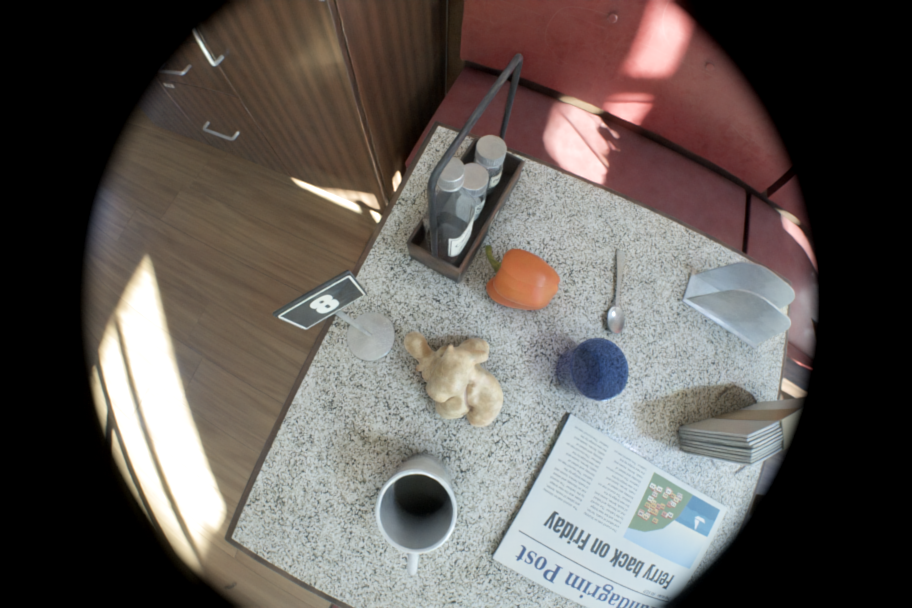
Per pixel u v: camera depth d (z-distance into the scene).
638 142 0.878
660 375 0.429
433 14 0.806
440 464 0.367
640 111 0.774
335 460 0.394
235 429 1.078
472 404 0.377
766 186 0.745
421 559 0.365
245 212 1.298
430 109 1.100
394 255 0.466
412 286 0.455
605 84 0.755
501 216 0.486
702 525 0.367
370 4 0.564
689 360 0.435
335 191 1.182
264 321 1.181
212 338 1.159
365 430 0.404
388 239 0.473
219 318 1.180
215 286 1.212
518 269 0.387
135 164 1.368
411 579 0.359
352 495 0.383
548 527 0.370
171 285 1.209
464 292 0.454
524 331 0.441
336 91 0.676
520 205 0.492
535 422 0.411
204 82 0.828
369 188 1.044
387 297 0.450
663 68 0.649
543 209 0.491
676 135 0.782
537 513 0.374
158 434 1.058
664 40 0.593
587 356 0.434
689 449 0.388
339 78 0.634
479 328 0.441
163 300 1.192
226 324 1.174
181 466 1.033
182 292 1.203
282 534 0.367
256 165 1.359
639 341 0.441
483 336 0.438
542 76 0.815
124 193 1.324
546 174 0.507
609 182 0.838
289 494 0.381
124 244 1.254
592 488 0.382
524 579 0.361
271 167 1.226
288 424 0.403
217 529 0.983
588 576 0.353
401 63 0.782
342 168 0.996
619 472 0.387
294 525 0.371
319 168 1.062
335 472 0.390
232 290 1.209
